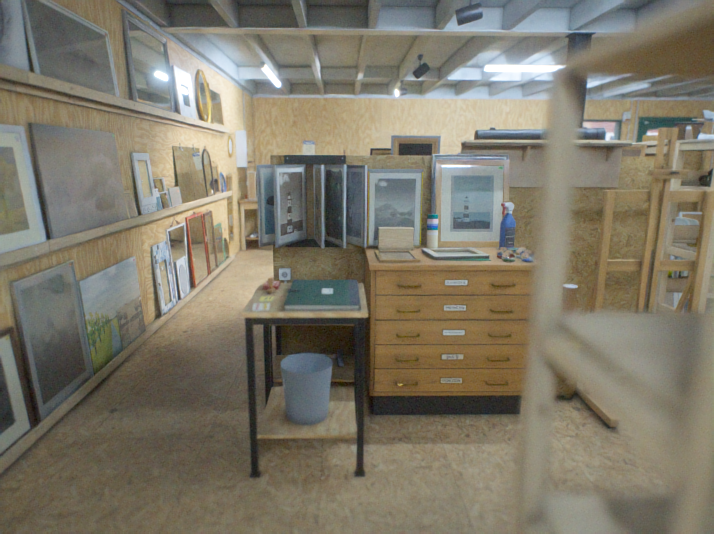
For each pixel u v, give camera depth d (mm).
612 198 2614
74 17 2877
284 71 6994
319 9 4301
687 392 502
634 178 3051
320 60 6646
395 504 2018
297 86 8609
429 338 2587
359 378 2105
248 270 6290
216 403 2849
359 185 2753
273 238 2857
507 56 5970
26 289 2440
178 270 4655
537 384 757
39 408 2470
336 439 2487
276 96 8637
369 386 2641
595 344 638
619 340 648
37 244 2407
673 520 775
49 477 2180
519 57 5568
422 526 1898
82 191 2902
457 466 2271
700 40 474
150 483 2143
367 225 2983
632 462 2307
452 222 2989
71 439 2477
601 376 581
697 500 407
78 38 2905
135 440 2470
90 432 2541
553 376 755
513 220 2855
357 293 2229
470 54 5415
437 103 8712
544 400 763
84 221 2900
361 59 5664
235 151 7305
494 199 2983
